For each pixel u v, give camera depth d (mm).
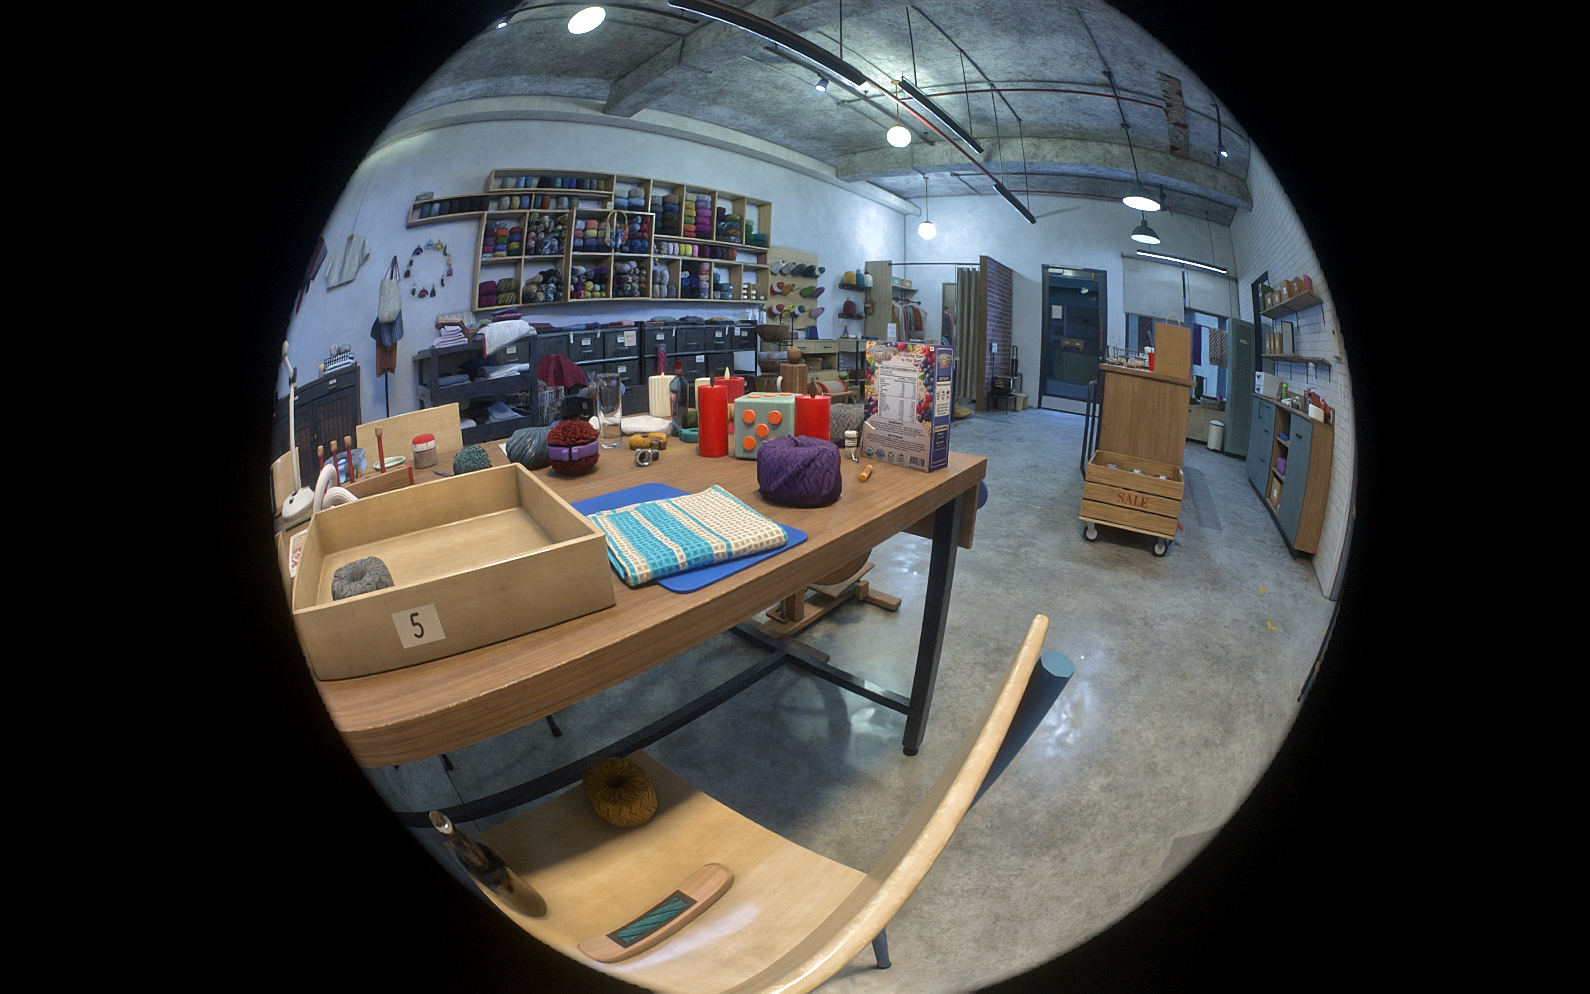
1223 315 4894
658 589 424
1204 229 4702
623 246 3936
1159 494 2019
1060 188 5816
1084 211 6021
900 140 3578
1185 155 2952
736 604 442
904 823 862
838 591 1725
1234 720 838
